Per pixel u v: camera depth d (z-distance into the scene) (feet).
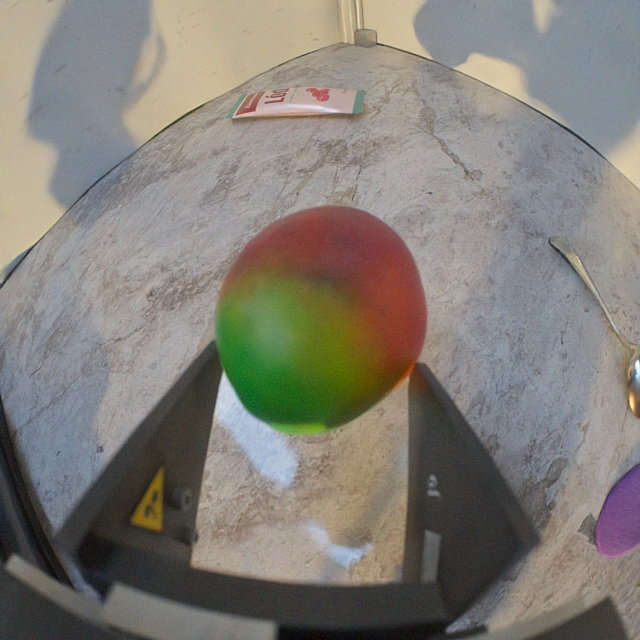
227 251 0.830
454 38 0.948
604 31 0.367
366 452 0.599
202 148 1.047
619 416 0.508
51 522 0.605
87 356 0.783
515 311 0.653
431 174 0.838
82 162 1.009
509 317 0.651
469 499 0.173
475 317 0.665
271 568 0.530
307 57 1.275
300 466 0.607
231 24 0.943
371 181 0.854
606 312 0.587
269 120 1.052
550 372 0.588
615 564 0.359
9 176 0.767
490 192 0.788
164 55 0.900
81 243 0.975
